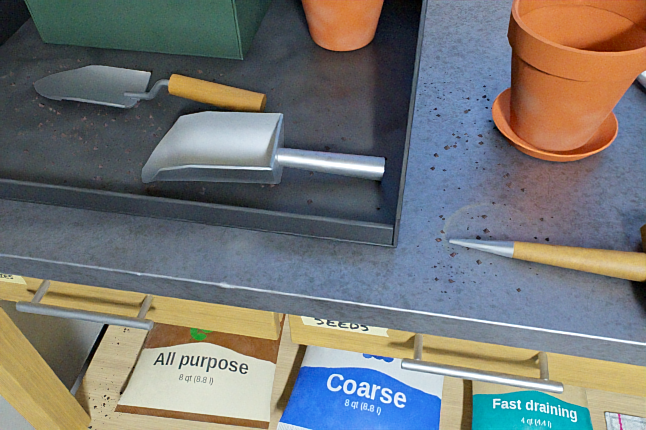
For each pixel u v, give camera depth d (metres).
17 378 0.898
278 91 0.742
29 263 0.579
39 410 0.976
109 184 0.634
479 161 0.650
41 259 0.572
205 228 0.593
